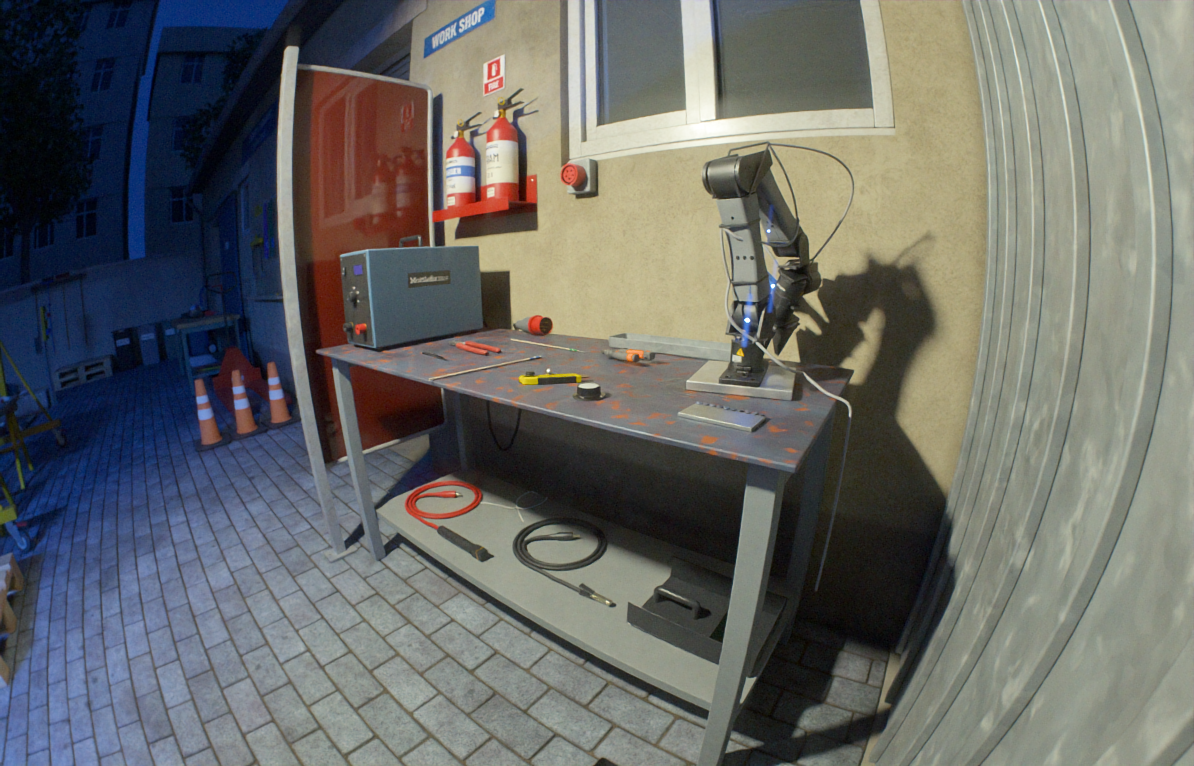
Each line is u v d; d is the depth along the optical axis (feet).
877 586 3.542
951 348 2.889
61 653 2.033
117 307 17.184
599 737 2.932
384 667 3.493
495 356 3.834
